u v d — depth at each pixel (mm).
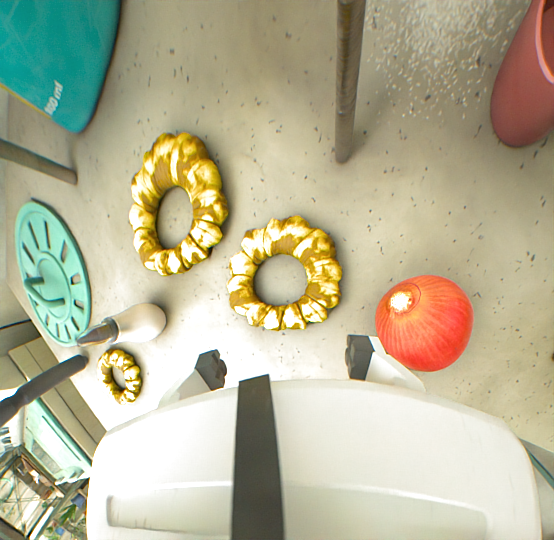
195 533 55
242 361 153
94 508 71
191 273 63
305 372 143
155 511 60
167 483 56
